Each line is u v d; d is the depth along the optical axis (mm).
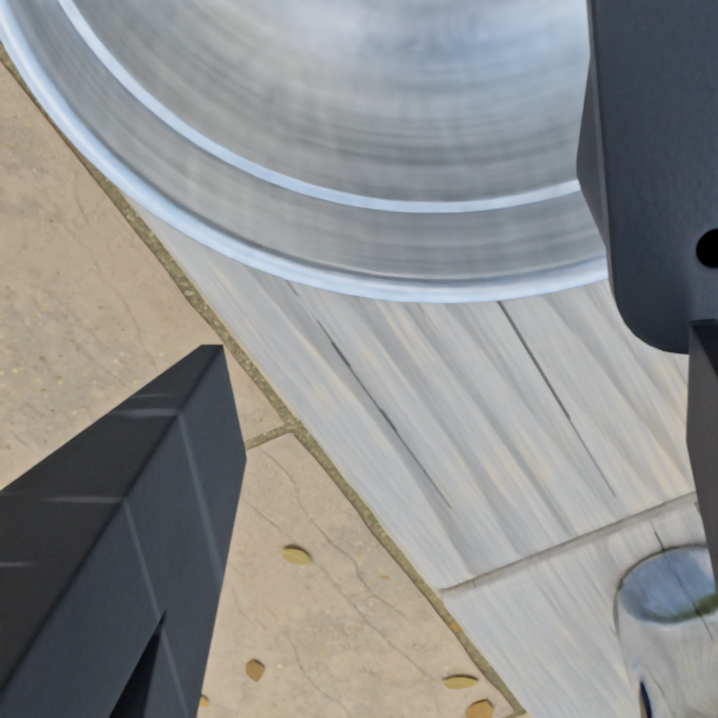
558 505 371
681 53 87
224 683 1796
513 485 365
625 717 433
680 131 89
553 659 412
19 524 78
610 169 90
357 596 1706
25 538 77
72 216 1325
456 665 1807
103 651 77
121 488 81
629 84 88
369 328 327
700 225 92
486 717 1874
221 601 1694
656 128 89
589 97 111
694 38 86
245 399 1491
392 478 360
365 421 346
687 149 89
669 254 93
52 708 71
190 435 90
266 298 319
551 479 364
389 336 329
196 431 91
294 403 342
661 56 87
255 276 315
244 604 1701
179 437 88
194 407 91
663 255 93
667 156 90
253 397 1489
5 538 77
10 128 1260
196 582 92
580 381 343
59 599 72
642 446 359
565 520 375
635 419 353
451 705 1862
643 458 362
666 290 94
